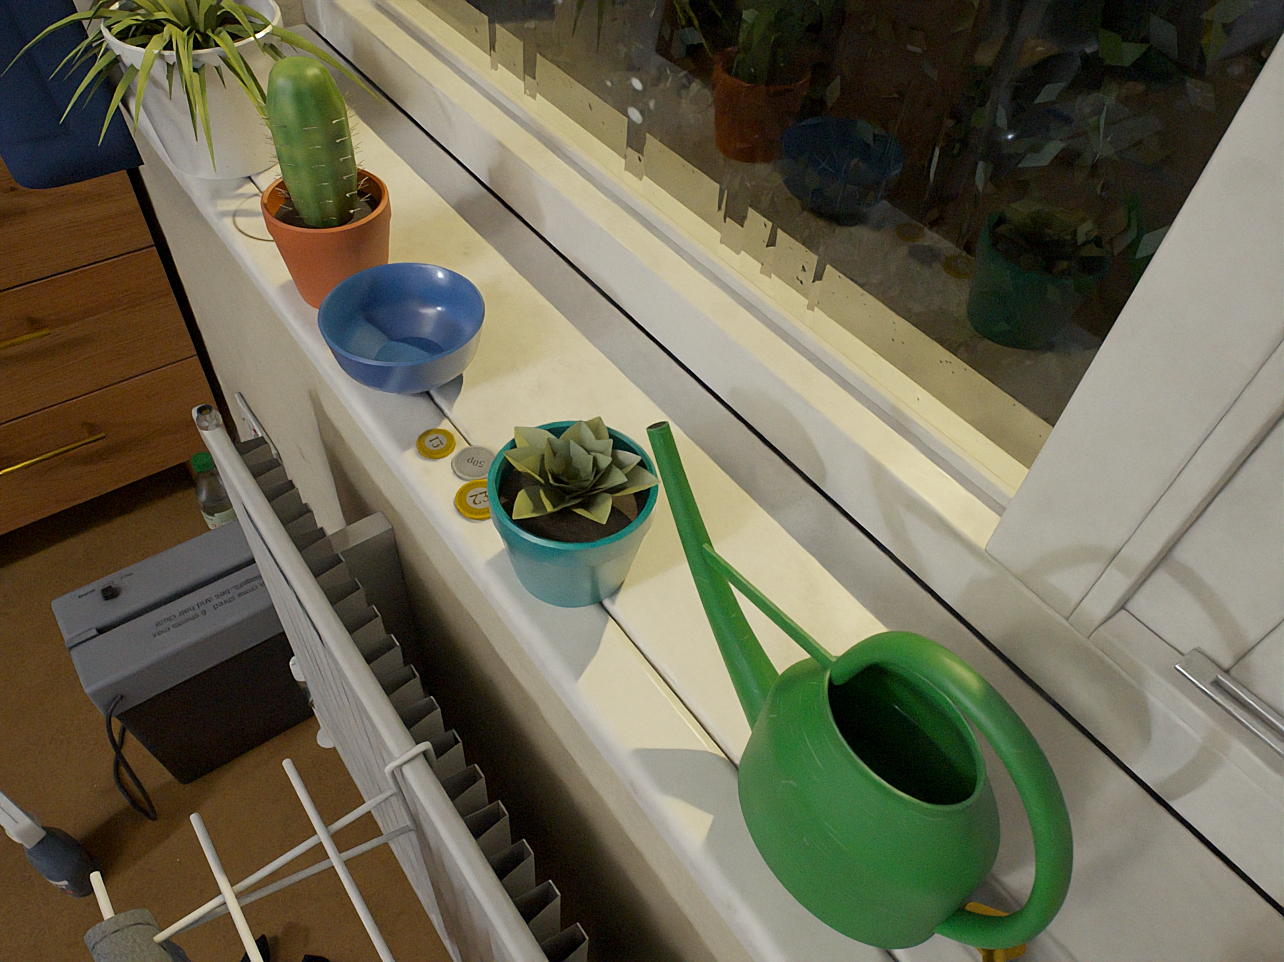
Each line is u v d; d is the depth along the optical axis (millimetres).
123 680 1101
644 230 621
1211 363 322
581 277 665
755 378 547
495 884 571
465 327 591
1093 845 410
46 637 1498
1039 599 437
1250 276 300
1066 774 432
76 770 1357
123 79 639
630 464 448
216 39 638
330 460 977
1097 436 372
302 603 709
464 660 843
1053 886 291
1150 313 333
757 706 402
